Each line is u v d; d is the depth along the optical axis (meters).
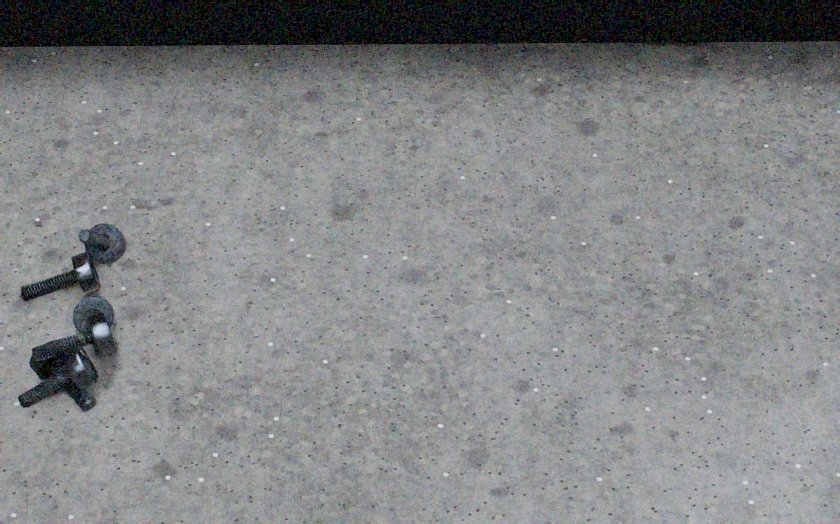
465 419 0.970
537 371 0.992
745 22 1.159
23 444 0.957
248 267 1.038
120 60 1.149
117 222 1.060
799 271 1.041
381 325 1.011
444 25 1.155
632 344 1.005
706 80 1.143
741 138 1.110
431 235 1.056
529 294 1.027
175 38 1.156
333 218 1.063
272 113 1.120
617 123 1.117
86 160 1.092
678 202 1.075
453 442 0.960
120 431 0.963
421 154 1.098
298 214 1.065
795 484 0.945
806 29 1.163
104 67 1.145
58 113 1.118
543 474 0.948
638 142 1.107
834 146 1.106
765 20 1.159
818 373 0.993
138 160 1.092
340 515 0.930
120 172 1.086
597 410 0.975
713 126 1.116
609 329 1.011
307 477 0.945
